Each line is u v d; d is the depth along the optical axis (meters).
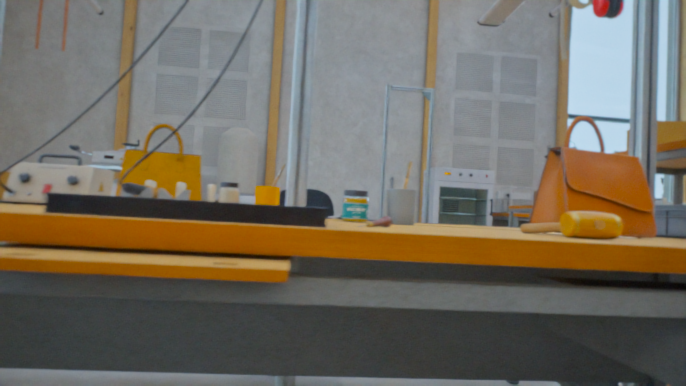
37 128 5.788
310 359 1.432
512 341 1.494
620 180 1.203
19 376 2.100
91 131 5.849
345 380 2.294
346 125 6.161
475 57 6.364
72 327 1.369
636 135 1.628
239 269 0.572
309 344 1.433
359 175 6.154
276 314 1.427
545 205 1.201
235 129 5.465
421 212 6.119
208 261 0.619
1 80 5.767
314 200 2.855
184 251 0.734
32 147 5.775
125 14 5.847
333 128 6.143
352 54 6.202
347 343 1.444
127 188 1.042
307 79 1.503
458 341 1.478
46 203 0.685
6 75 5.775
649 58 1.639
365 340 1.450
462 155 6.297
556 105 6.451
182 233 0.663
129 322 1.385
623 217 1.186
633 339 0.902
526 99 6.412
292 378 1.466
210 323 1.407
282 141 6.073
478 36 6.378
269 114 5.975
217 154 5.988
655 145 1.611
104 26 5.909
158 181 1.759
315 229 0.682
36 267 0.550
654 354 0.847
